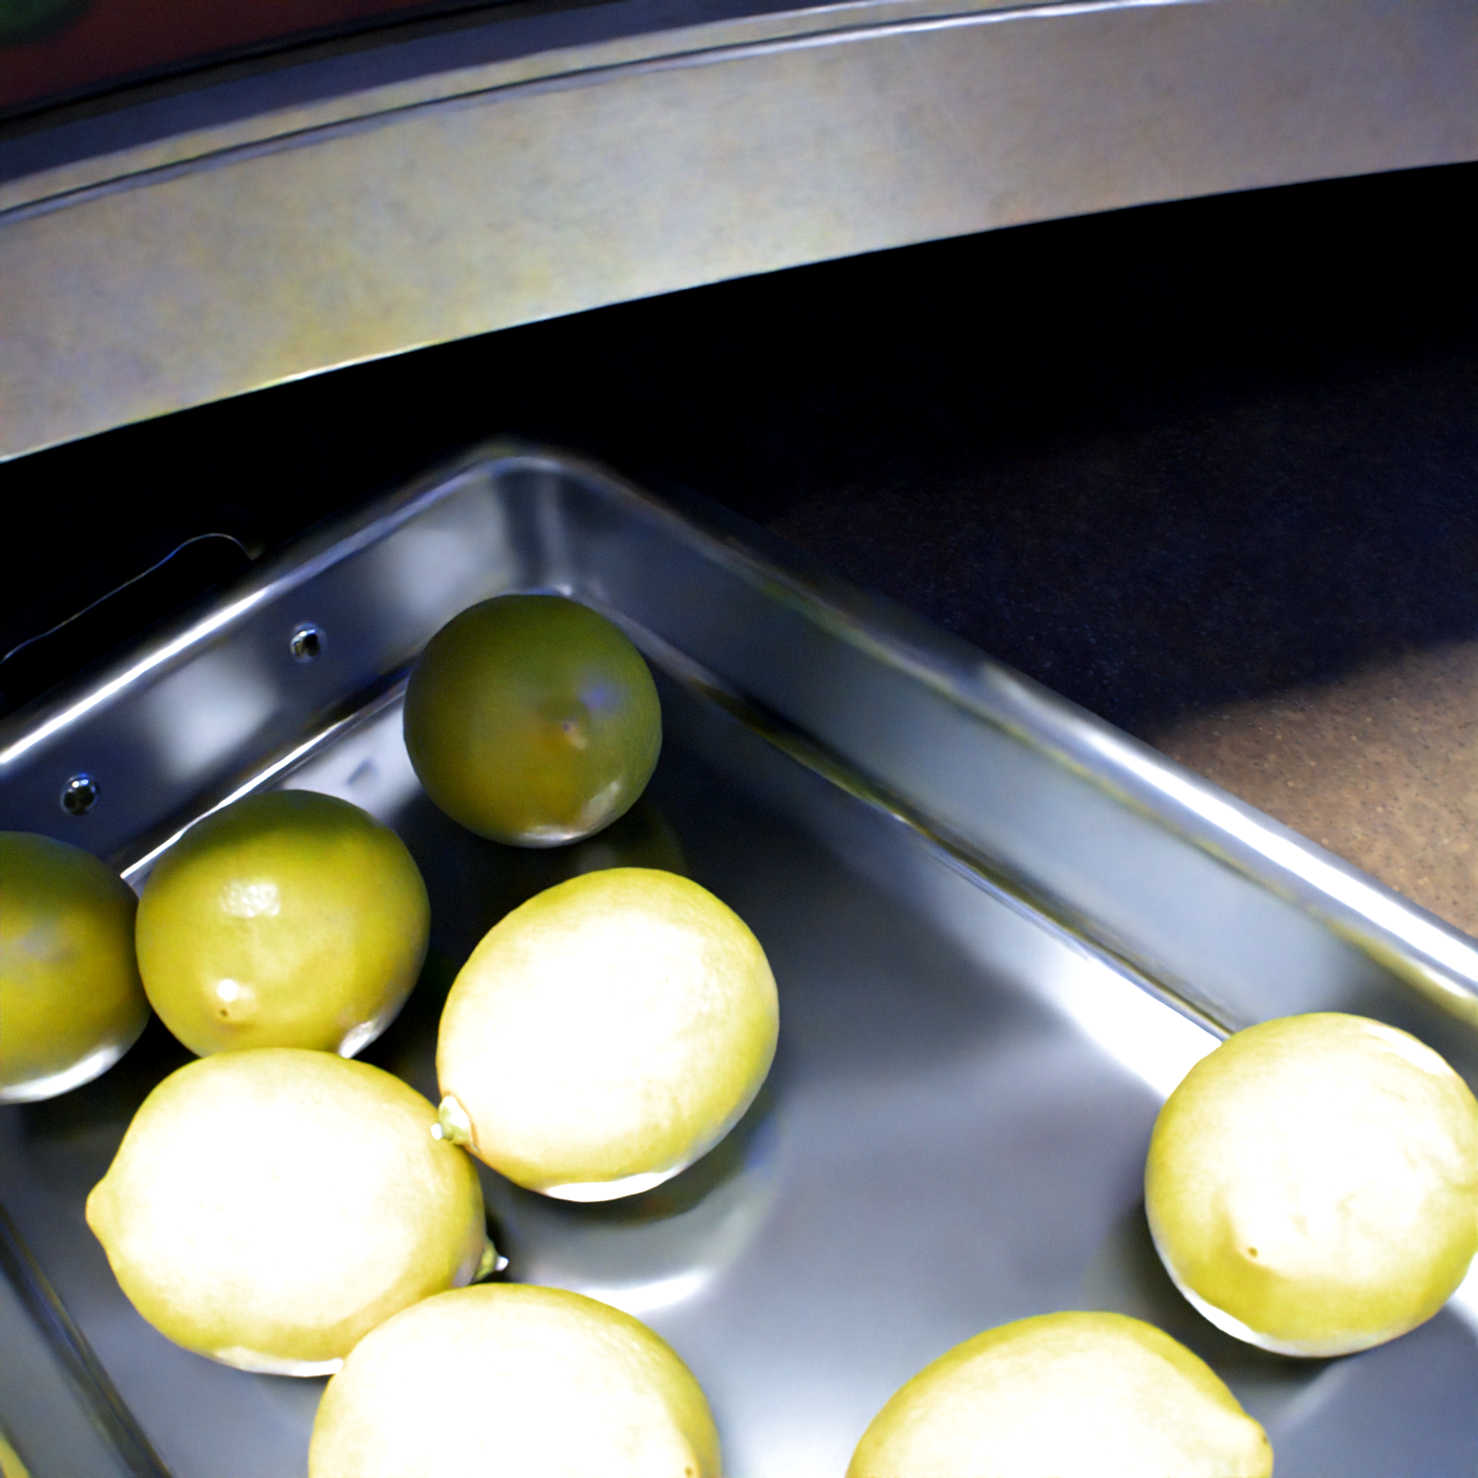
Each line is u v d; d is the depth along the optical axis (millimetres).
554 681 276
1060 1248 244
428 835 326
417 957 265
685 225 191
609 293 196
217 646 317
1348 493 400
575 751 277
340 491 433
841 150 190
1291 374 448
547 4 178
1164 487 406
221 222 169
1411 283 492
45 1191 263
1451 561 375
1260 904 248
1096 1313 188
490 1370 176
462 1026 228
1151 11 186
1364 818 312
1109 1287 238
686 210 190
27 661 386
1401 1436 212
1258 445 419
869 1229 250
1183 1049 271
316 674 344
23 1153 269
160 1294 199
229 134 161
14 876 244
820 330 483
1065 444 424
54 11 154
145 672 306
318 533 332
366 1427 177
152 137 160
